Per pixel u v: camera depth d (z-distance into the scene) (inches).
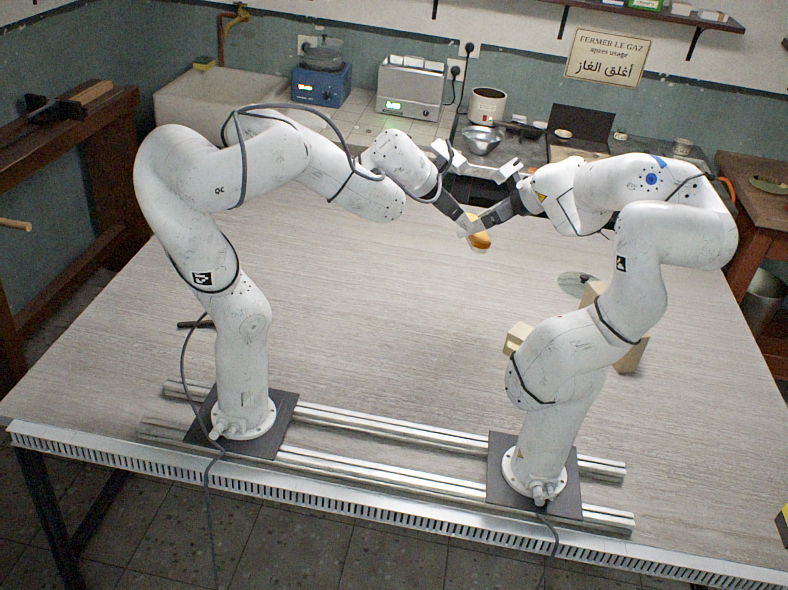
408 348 60.98
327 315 63.68
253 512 78.87
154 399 52.25
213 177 32.76
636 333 36.02
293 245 73.36
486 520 46.55
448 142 46.44
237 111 35.83
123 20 108.14
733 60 95.99
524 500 46.45
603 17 95.74
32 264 97.71
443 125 98.20
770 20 92.10
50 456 82.08
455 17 99.28
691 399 59.49
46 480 55.60
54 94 95.19
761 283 107.05
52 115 84.90
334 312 64.19
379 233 77.64
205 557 73.37
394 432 51.07
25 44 86.99
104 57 106.00
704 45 95.52
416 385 57.01
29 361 95.14
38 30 88.99
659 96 100.77
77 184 105.43
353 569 74.26
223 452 46.27
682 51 96.52
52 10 91.03
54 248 102.50
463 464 50.37
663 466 52.43
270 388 52.74
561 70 101.08
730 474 52.48
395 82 95.54
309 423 52.05
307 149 35.93
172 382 52.65
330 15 102.21
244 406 46.84
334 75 95.94
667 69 98.33
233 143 36.72
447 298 68.28
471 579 74.84
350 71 101.08
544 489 46.74
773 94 97.68
